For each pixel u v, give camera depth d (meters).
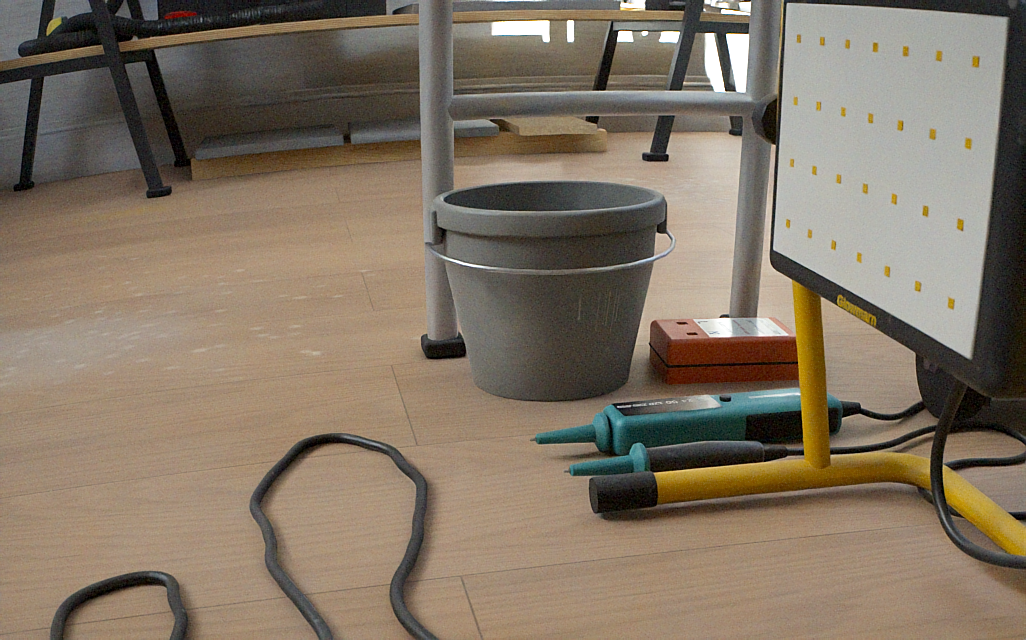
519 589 0.550
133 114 1.789
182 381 0.858
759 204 0.887
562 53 2.531
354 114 2.467
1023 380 0.385
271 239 1.403
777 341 0.829
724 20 2.004
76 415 0.795
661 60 2.596
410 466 0.672
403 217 1.515
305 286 1.141
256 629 0.516
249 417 0.776
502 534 0.604
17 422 0.788
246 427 0.758
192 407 0.800
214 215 1.624
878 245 0.440
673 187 1.764
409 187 1.791
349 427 0.753
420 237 1.372
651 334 0.868
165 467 0.696
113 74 1.741
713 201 1.636
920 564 0.577
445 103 0.781
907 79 0.393
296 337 0.961
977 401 0.734
